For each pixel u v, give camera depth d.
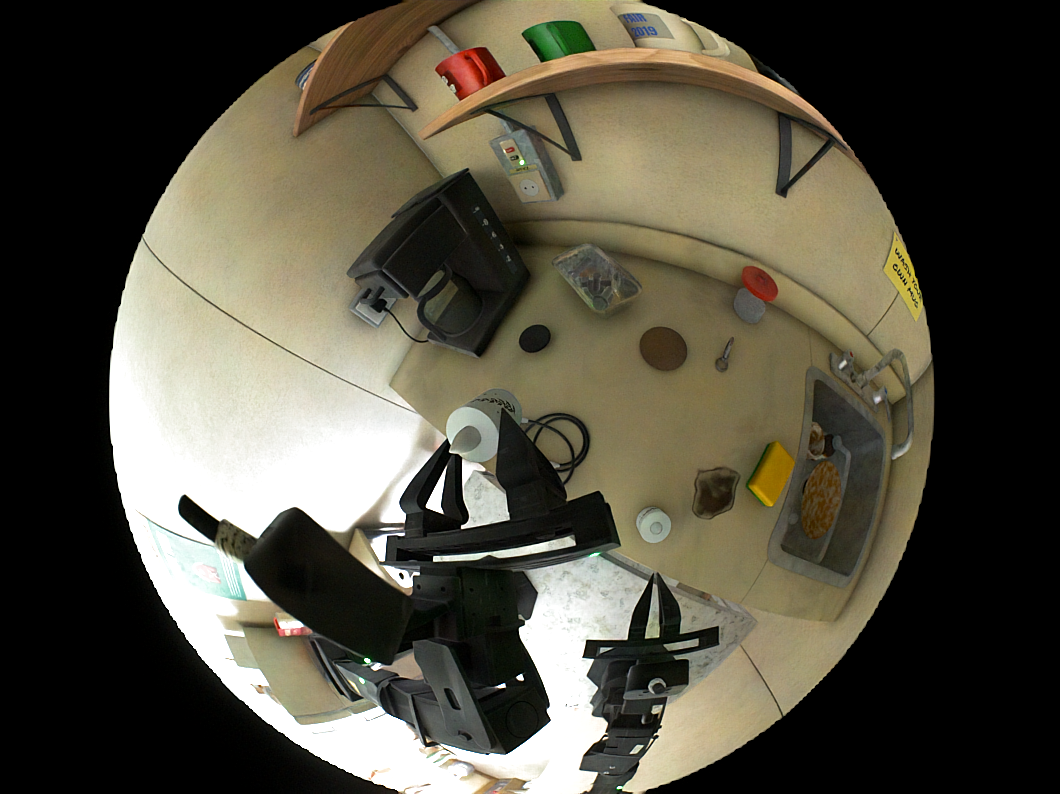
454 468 0.172
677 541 0.255
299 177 0.165
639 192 0.302
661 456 0.316
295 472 0.447
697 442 0.296
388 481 0.786
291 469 0.434
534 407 0.435
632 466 0.330
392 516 0.854
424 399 0.564
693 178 0.197
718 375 0.309
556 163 0.323
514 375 0.478
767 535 0.175
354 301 0.453
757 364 0.274
